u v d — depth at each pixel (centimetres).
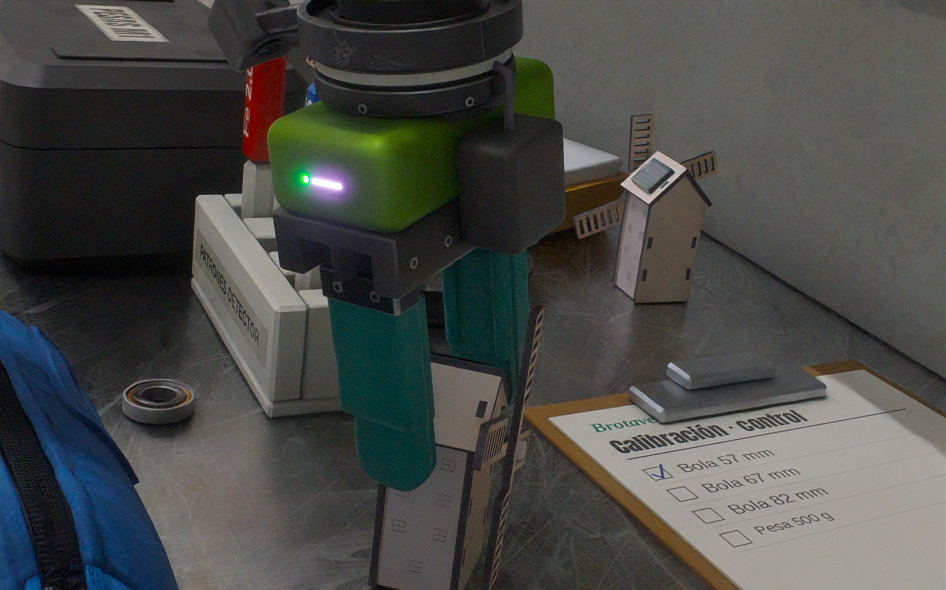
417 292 39.8
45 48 69.6
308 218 38.6
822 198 81.2
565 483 55.2
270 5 44.6
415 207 37.4
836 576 50.3
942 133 72.0
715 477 56.8
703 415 62.3
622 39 102.1
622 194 99.9
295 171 37.9
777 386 65.4
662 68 97.1
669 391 63.0
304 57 103.1
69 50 69.1
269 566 46.4
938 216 72.4
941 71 71.9
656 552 51.0
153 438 54.0
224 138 71.3
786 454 59.9
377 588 46.0
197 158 70.9
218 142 71.2
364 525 49.9
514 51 119.1
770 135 85.7
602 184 88.4
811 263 82.3
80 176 67.9
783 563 50.7
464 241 39.8
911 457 61.5
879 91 76.3
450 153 38.4
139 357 61.1
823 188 81.1
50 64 66.3
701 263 86.4
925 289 73.5
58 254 68.8
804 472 58.4
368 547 48.5
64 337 62.0
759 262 87.2
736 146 89.1
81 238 69.1
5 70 66.5
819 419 64.1
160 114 69.0
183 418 55.7
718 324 75.9
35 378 38.9
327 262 40.1
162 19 81.9
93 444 36.8
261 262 60.1
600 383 65.6
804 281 83.0
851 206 78.8
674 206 75.9
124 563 31.9
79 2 83.5
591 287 78.9
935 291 72.8
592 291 78.3
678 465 57.4
